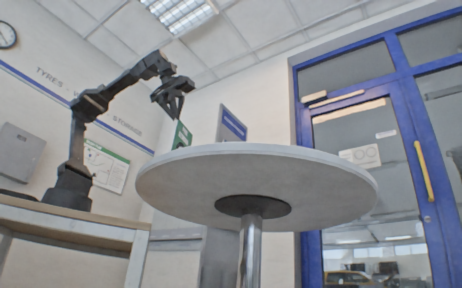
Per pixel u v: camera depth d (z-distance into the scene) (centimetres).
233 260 148.6
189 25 268.0
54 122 247.2
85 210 65.4
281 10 247.9
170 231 257.1
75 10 259.3
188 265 234.1
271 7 246.1
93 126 282.5
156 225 280.2
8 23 219.6
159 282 243.9
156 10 248.9
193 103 349.8
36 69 240.9
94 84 294.0
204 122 317.0
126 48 303.0
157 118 365.5
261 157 48.3
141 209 310.1
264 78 290.8
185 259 239.1
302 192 62.1
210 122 310.3
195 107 342.8
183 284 227.6
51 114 246.2
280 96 264.3
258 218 71.4
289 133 236.9
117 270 267.1
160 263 254.2
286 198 66.6
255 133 260.8
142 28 277.3
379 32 245.4
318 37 270.5
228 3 244.9
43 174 228.8
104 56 313.0
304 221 84.4
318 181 55.8
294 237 193.7
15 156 203.8
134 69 83.0
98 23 272.1
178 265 240.5
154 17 256.8
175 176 59.7
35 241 77.7
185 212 86.2
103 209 271.1
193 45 293.3
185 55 306.9
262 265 195.4
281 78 275.3
